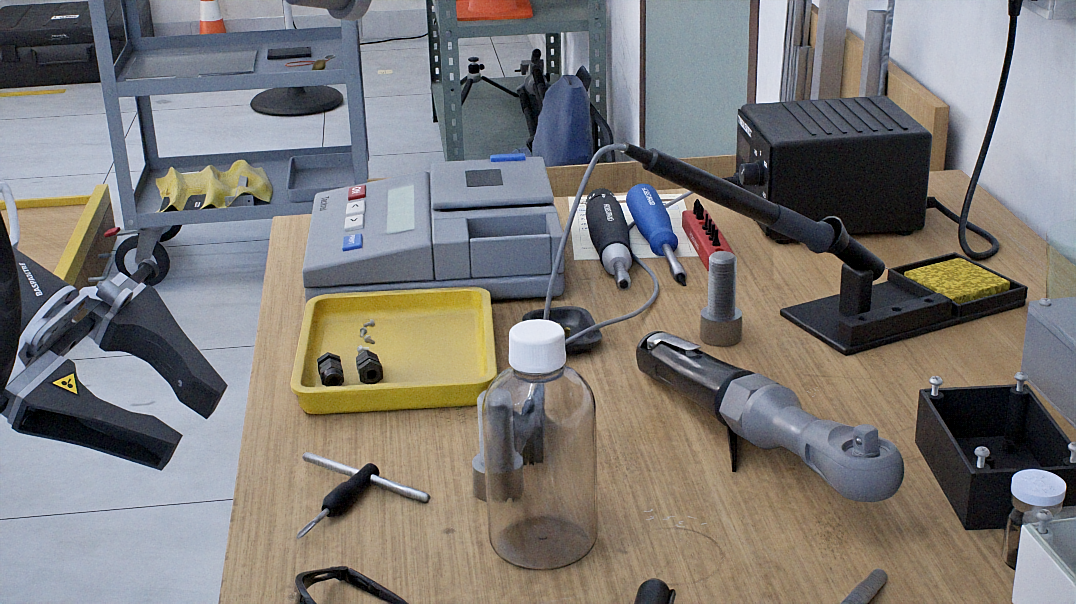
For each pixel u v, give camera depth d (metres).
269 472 0.884
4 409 0.776
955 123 1.398
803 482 0.856
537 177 1.180
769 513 0.827
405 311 1.078
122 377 2.866
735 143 2.301
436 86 4.296
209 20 5.093
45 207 3.490
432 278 1.086
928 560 0.780
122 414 0.790
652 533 0.811
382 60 5.052
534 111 4.035
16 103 4.686
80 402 0.782
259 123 4.408
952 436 0.826
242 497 0.858
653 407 0.946
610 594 0.760
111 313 0.838
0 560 2.290
